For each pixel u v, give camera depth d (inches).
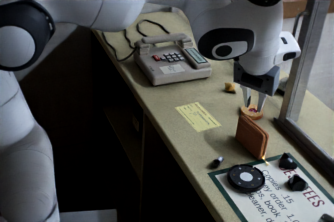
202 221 75.18
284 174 46.72
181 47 65.43
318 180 46.33
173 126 52.39
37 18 26.93
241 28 33.53
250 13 32.89
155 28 74.74
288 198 43.85
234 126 53.21
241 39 33.59
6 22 25.85
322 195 44.52
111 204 92.07
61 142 89.03
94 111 86.61
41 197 32.86
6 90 30.69
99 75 82.30
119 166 94.84
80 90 84.27
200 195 44.65
